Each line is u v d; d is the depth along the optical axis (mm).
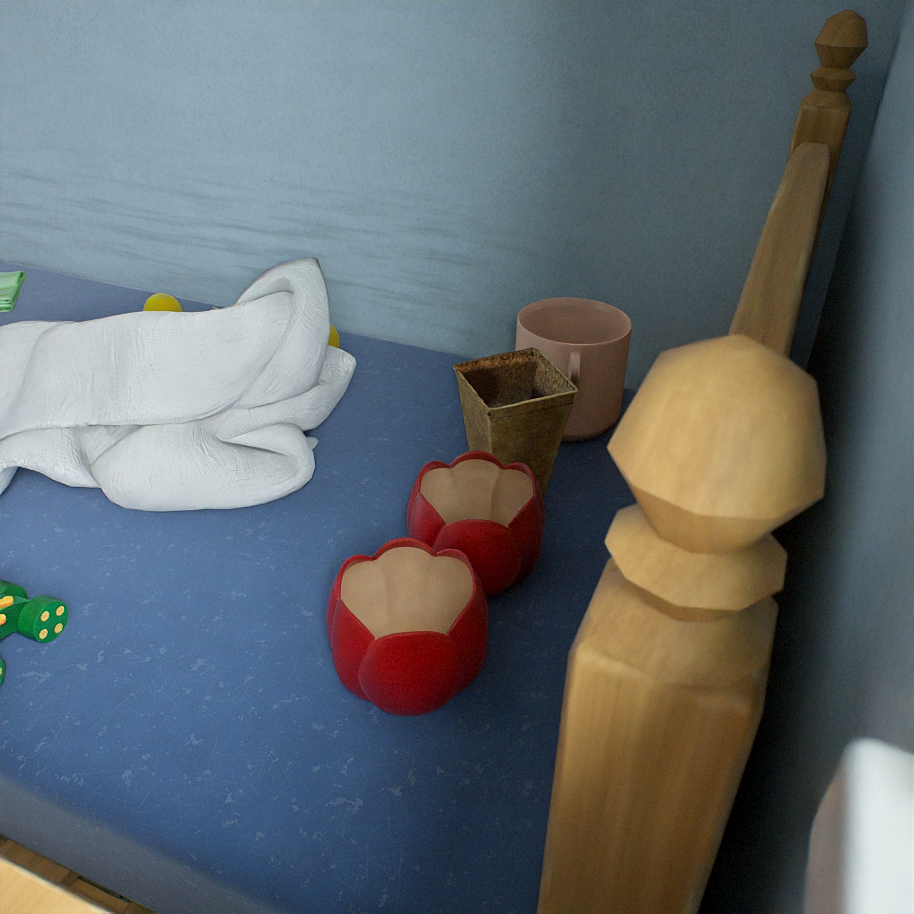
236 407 988
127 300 1496
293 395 995
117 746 710
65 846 729
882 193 657
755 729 252
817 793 303
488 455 895
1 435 935
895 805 129
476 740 720
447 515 936
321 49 1297
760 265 516
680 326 1296
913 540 248
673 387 217
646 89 1142
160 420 930
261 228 1515
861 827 126
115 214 1636
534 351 1012
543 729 731
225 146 1456
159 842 654
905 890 118
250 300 949
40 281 1563
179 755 703
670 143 1166
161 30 1390
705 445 211
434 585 808
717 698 249
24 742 713
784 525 851
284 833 646
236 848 638
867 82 1038
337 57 1293
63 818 696
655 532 248
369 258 1457
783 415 208
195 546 930
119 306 1473
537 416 931
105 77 1481
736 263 1214
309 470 965
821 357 926
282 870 625
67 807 686
